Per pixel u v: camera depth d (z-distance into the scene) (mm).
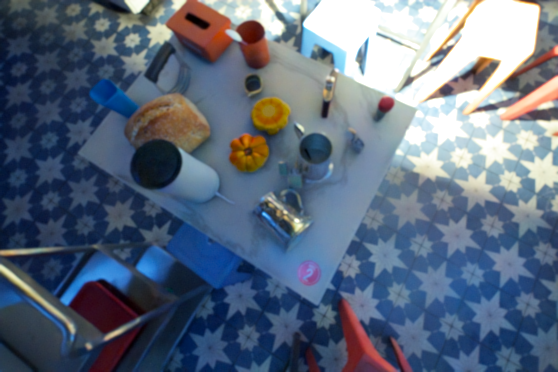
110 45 1633
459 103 1429
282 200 534
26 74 1608
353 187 593
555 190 1291
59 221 1368
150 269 1140
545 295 1179
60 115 1525
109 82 586
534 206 1277
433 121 1410
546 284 1190
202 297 1102
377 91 649
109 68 1591
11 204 1403
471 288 1200
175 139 558
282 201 528
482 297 1189
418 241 1261
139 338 791
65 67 1607
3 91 1585
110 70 1587
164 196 608
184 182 456
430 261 1237
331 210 582
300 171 575
